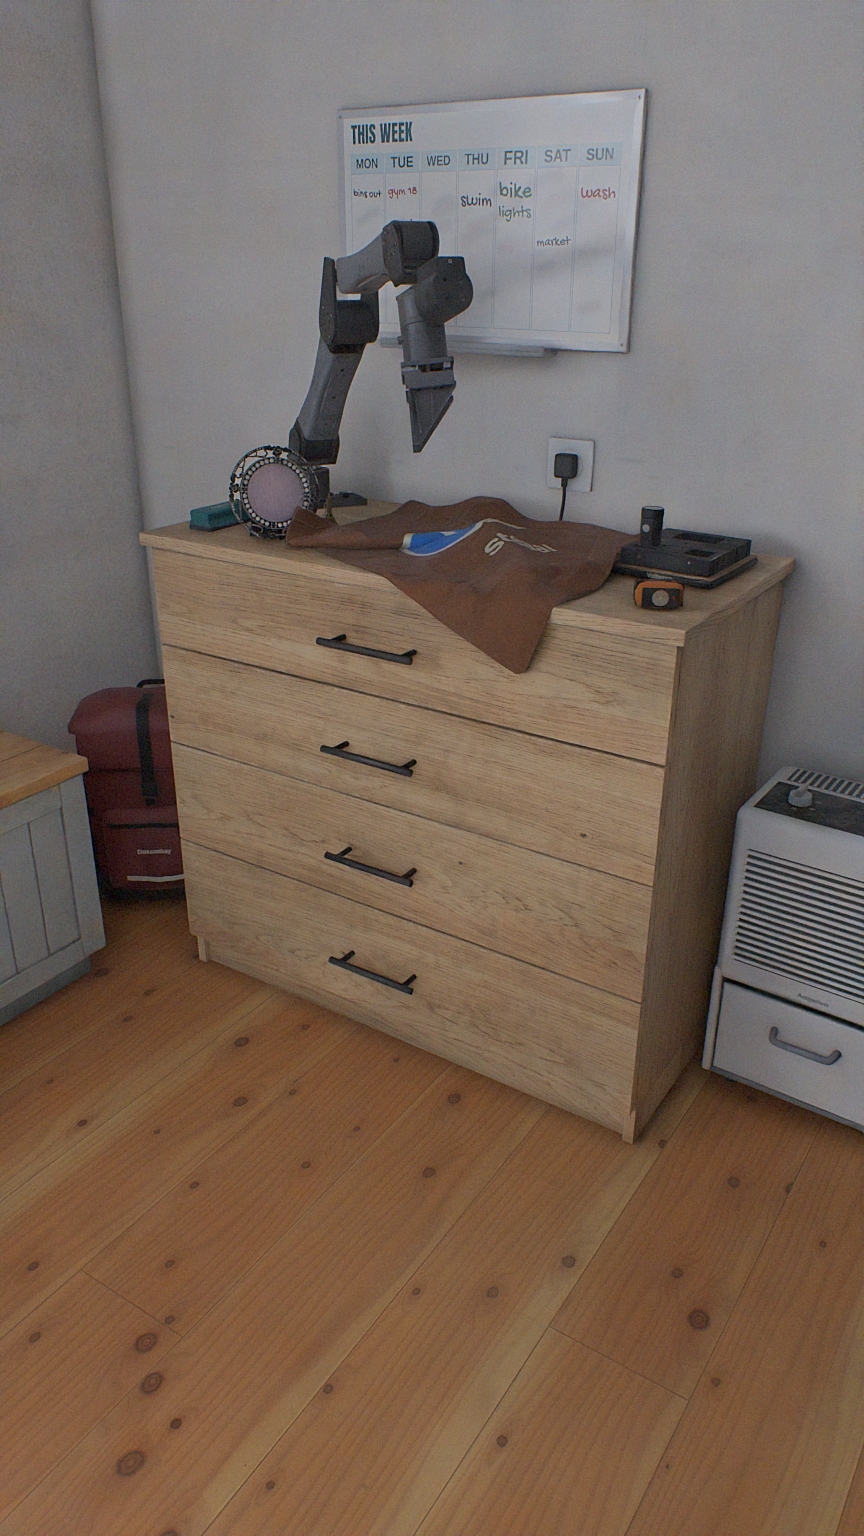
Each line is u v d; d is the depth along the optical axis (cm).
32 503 224.0
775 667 181.8
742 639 162.5
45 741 240.7
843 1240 159.0
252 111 198.5
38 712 237.3
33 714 236.3
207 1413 134.3
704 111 159.0
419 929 182.0
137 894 238.4
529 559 154.5
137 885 233.9
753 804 168.5
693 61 157.5
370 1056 194.6
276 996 210.2
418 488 207.1
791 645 179.1
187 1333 144.2
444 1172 170.1
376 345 201.3
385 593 162.0
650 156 165.0
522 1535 121.8
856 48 146.6
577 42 165.0
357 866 178.5
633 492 184.6
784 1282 152.3
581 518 191.3
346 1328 145.1
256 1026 201.9
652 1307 148.5
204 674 188.7
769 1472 128.4
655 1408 135.4
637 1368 140.3
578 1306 148.5
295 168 197.8
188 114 206.0
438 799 170.1
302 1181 168.1
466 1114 181.7
